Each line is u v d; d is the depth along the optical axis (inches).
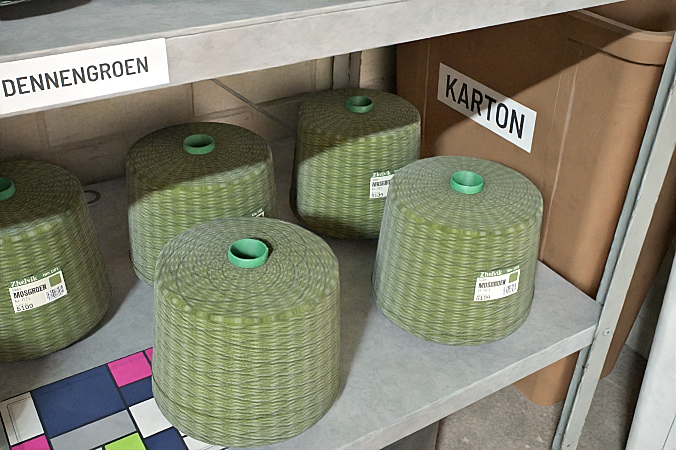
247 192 31.33
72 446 26.30
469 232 28.09
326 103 37.38
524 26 35.78
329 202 36.41
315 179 36.31
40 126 39.66
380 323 32.61
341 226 36.83
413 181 30.99
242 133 34.35
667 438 36.11
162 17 16.10
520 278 29.96
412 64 44.90
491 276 28.98
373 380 29.65
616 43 30.73
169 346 24.80
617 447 42.97
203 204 30.55
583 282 38.69
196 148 31.95
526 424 44.21
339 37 17.77
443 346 31.49
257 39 16.59
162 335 25.03
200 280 24.56
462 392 29.55
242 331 23.30
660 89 28.50
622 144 33.41
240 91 45.35
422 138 46.40
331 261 26.20
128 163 31.74
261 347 23.72
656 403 36.16
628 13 41.41
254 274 24.90
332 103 37.33
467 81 40.81
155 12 16.38
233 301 23.78
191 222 30.90
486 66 39.11
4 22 15.47
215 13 16.46
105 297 31.63
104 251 36.50
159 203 30.74
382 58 50.13
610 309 32.78
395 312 31.37
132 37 15.02
